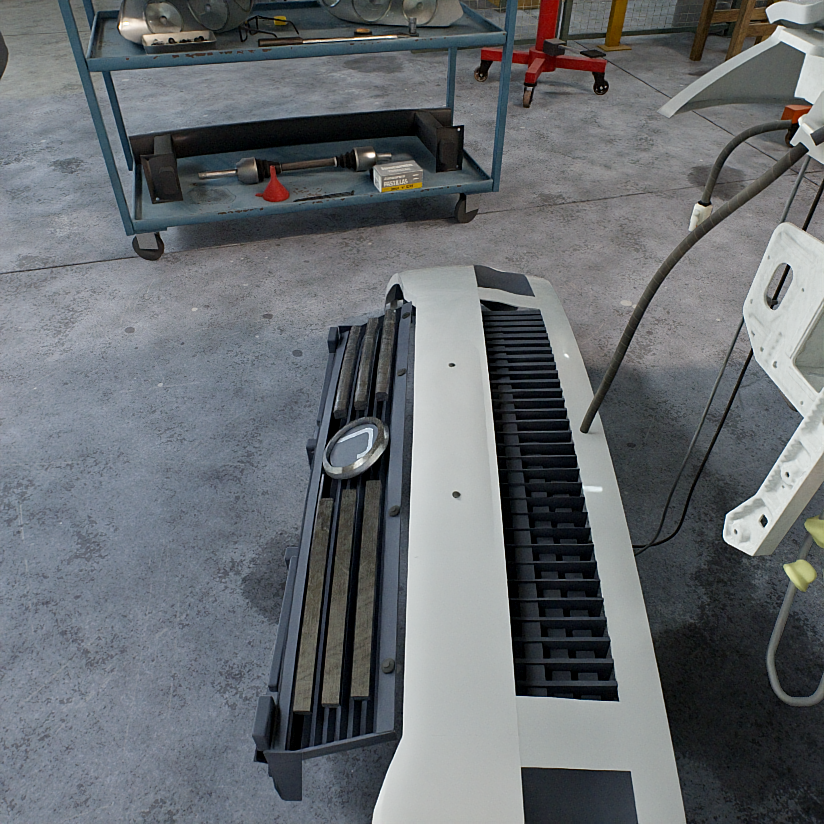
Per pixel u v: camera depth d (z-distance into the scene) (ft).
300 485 5.186
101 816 3.506
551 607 3.082
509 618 2.917
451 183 8.041
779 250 2.752
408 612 2.978
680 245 2.980
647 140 10.422
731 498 5.140
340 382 4.345
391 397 4.246
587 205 8.758
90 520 4.916
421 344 4.324
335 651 2.991
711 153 10.074
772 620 4.384
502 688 2.743
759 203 8.859
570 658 3.023
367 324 4.876
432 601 2.984
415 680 2.790
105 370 6.177
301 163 8.014
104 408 5.801
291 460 5.378
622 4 13.666
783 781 3.669
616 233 8.211
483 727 2.661
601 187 9.162
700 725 3.884
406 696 2.765
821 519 2.671
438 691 2.752
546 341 4.433
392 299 6.846
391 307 6.859
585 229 8.277
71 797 3.571
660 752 2.688
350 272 7.478
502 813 2.497
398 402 3.951
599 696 2.862
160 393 5.952
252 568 4.630
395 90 12.016
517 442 3.704
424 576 3.065
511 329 4.591
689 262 7.722
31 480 5.192
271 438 5.557
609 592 3.069
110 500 5.056
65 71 12.594
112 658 4.141
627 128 10.785
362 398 4.088
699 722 3.897
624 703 2.775
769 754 3.771
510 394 4.010
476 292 4.964
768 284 2.818
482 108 11.387
